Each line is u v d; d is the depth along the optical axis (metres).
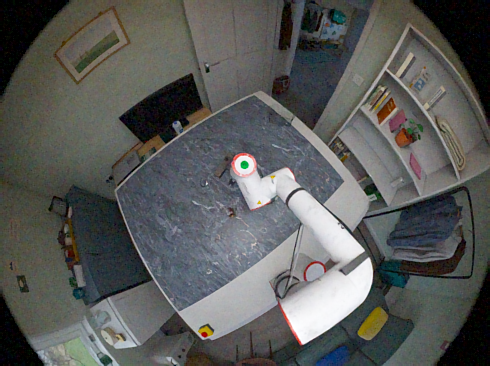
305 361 0.778
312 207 0.365
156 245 0.812
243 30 0.774
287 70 1.901
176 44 0.720
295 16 0.870
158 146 1.306
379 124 0.605
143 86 0.893
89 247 0.860
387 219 1.144
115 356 0.433
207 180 0.883
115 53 0.459
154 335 1.107
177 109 1.169
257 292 0.727
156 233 0.831
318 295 0.205
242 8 0.537
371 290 1.044
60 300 0.354
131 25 0.338
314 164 0.911
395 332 0.481
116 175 1.196
